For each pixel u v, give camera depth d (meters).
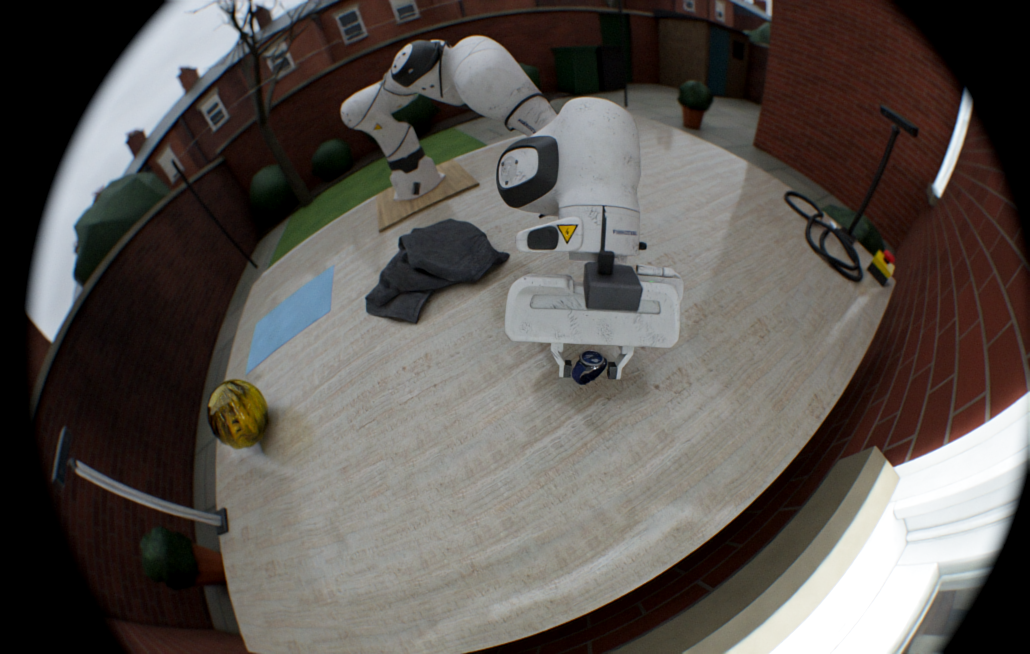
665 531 0.276
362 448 0.391
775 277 0.429
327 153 3.162
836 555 0.144
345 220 0.849
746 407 0.329
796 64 1.026
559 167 0.254
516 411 0.387
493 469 0.351
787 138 1.812
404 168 0.691
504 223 0.618
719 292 0.432
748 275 0.441
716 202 0.569
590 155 0.225
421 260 0.490
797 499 0.357
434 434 0.387
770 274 0.434
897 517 0.110
